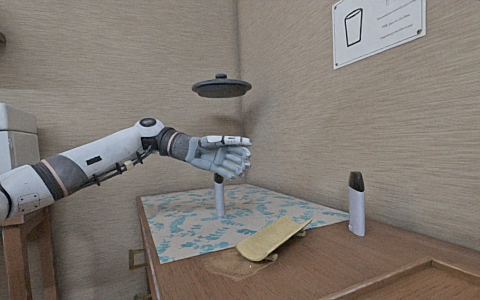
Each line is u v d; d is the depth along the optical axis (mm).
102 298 914
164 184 988
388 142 506
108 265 918
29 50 800
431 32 422
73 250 871
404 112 472
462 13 382
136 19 924
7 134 584
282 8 792
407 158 474
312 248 411
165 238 485
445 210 422
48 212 803
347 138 598
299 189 782
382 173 522
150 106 956
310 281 316
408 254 374
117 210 923
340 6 587
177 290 311
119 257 932
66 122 848
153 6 946
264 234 432
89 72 870
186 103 1011
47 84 823
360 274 326
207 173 1059
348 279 316
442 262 315
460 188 401
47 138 828
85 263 887
